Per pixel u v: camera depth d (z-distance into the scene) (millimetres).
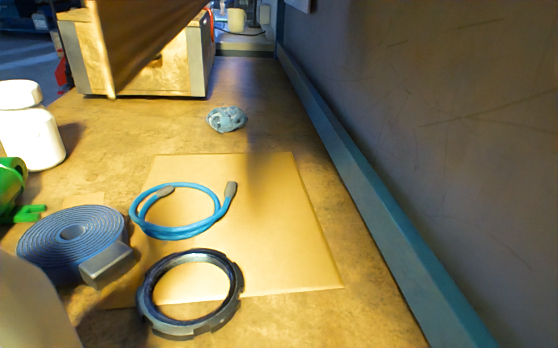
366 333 284
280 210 427
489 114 245
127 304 292
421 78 334
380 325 291
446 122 295
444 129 298
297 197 454
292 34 1087
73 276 304
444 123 298
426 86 325
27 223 378
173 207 419
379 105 433
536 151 207
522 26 216
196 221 397
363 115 488
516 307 223
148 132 609
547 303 201
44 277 162
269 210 425
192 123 658
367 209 376
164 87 726
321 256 360
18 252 307
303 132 652
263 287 319
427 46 323
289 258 354
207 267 336
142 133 603
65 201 416
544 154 201
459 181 279
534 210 209
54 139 469
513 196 225
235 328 280
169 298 302
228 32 1422
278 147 587
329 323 290
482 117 252
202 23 731
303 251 365
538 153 205
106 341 264
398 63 381
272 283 324
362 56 489
